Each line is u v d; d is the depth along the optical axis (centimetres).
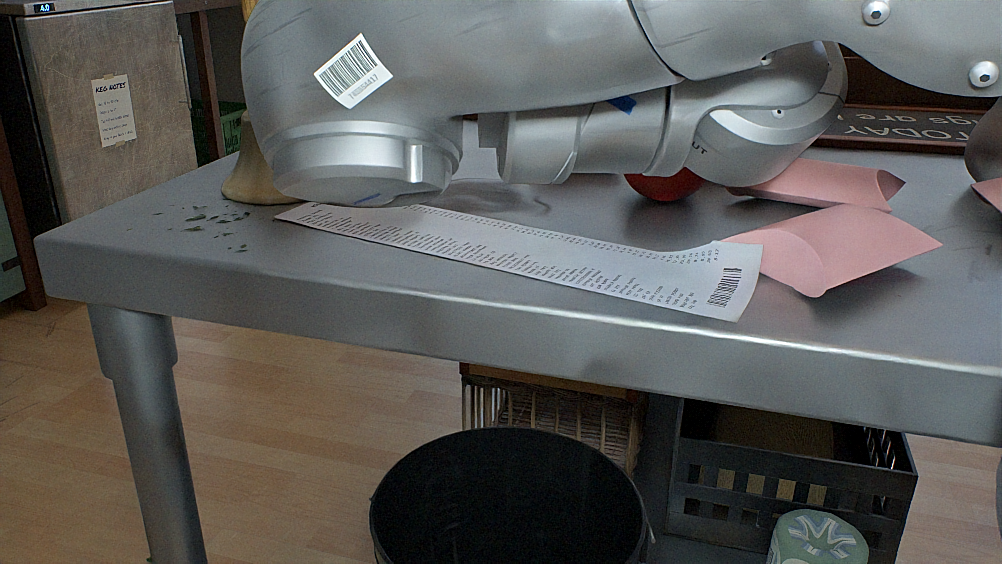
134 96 251.4
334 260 44.2
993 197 50.2
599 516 90.5
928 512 160.2
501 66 19.4
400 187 24.8
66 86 225.5
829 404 36.6
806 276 39.9
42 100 218.9
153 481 55.1
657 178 51.5
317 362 213.5
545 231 48.5
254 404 194.5
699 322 37.6
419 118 23.2
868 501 102.4
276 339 225.2
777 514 115.2
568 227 49.4
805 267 39.9
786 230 41.1
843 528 101.0
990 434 34.9
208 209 52.0
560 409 140.0
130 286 46.3
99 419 188.0
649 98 25.8
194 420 187.9
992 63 14.9
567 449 91.7
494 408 135.0
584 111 25.8
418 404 195.1
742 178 29.3
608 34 17.8
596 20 17.7
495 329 40.2
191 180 57.9
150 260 45.1
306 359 214.9
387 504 85.0
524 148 26.1
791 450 126.7
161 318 51.3
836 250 39.8
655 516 117.0
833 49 27.4
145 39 252.9
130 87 249.3
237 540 151.3
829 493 103.5
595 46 18.2
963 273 43.2
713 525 110.3
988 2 14.1
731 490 107.5
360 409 192.8
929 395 35.0
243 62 24.2
